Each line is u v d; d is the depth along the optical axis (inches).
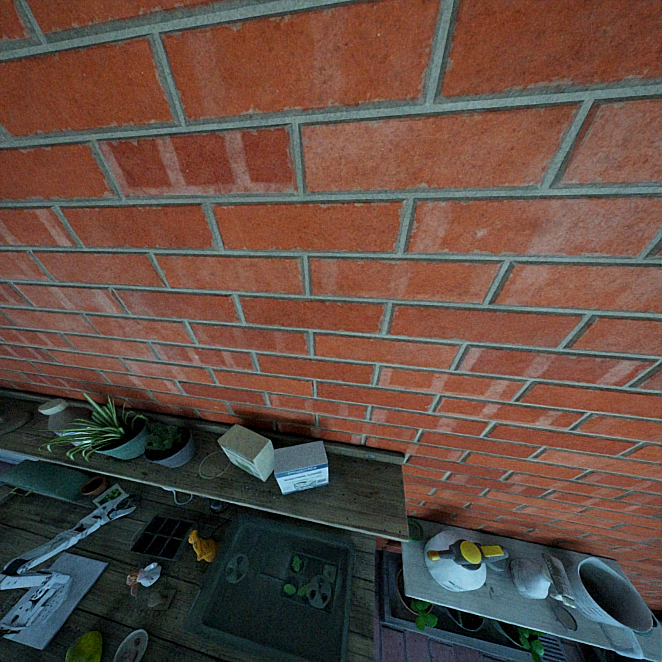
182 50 6.73
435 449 18.48
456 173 7.37
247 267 10.97
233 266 11.08
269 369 15.79
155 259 11.80
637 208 7.11
